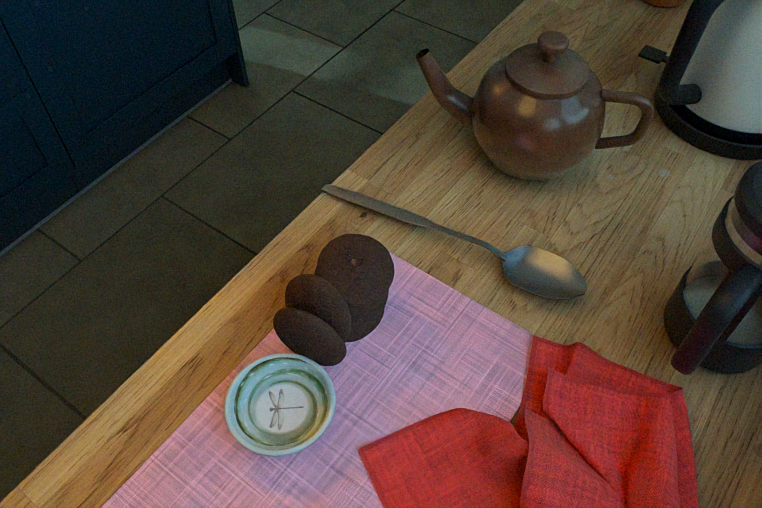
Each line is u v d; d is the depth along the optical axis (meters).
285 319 0.580
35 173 1.770
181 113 2.204
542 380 0.613
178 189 2.019
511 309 0.664
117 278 1.817
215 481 0.559
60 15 1.618
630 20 0.966
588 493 0.528
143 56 1.890
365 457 0.569
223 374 0.623
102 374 1.639
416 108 0.850
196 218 1.951
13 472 1.489
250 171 2.062
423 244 0.715
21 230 1.889
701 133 0.786
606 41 0.935
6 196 1.721
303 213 0.744
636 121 0.832
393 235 0.723
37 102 1.669
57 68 1.680
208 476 0.562
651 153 0.797
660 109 0.832
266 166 2.074
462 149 0.804
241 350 0.638
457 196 0.757
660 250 0.707
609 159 0.791
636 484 0.534
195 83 2.192
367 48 2.441
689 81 0.785
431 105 0.854
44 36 1.609
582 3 0.994
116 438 0.585
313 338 0.575
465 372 0.619
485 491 0.553
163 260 1.853
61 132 1.771
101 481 0.562
